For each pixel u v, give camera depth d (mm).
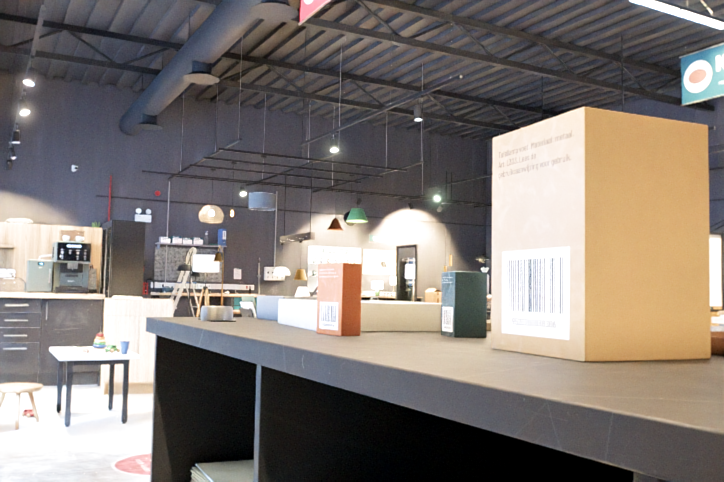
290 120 14782
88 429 4943
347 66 11614
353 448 1200
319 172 15029
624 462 469
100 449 4346
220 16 7359
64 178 12675
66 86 12769
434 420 1278
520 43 10485
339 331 1214
